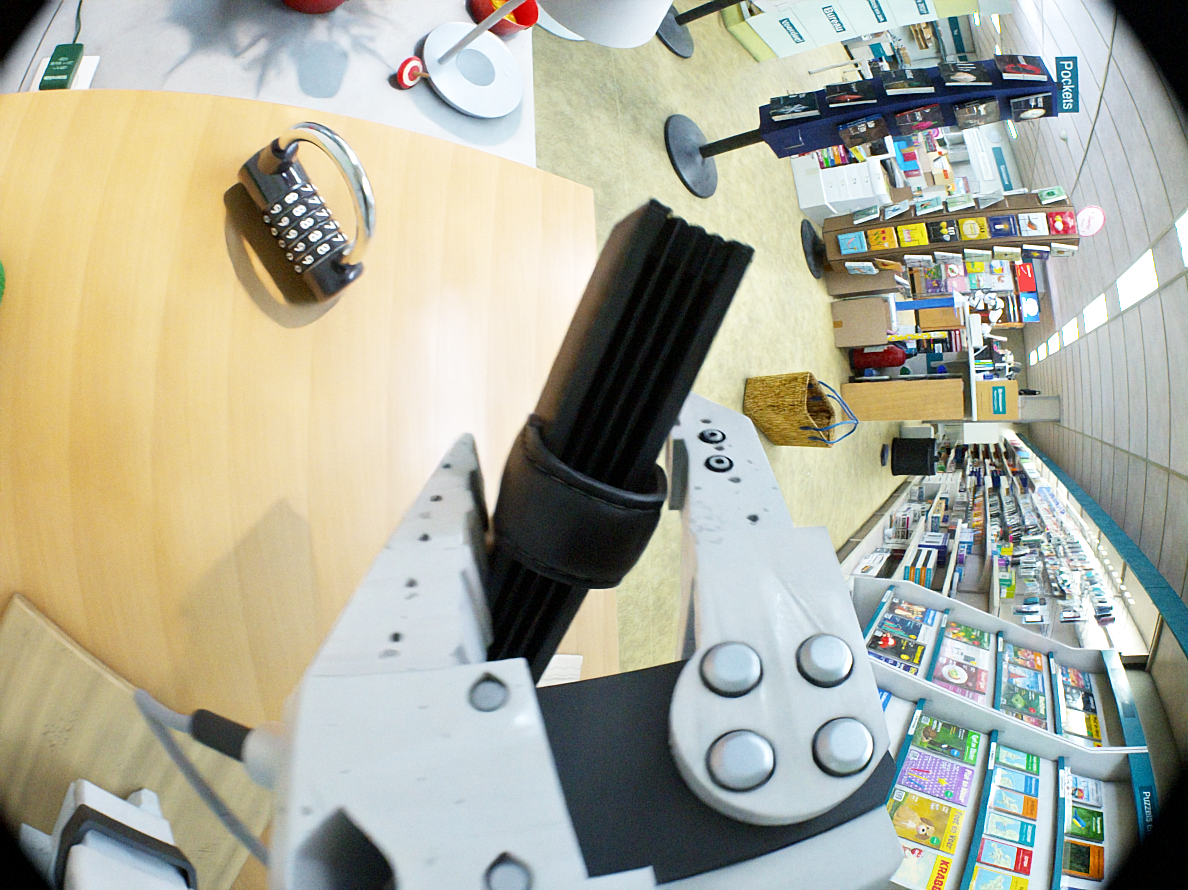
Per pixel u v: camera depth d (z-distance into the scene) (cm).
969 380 331.4
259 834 18.4
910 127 135.5
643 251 7.6
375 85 55.1
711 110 219.9
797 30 239.1
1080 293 389.8
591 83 154.6
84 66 25.4
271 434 22.6
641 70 177.3
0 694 9.7
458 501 8.9
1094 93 174.8
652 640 176.2
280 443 22.9
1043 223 190.2
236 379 21.2
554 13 46.3
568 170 146.4
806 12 218.9
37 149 11.3
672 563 184.4
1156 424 200.4
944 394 296.6
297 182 20.0
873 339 324.7
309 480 24.0
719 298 7.8
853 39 610.1
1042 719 136.0
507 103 69.6
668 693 5.3
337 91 51.3
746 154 246.1
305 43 46.6
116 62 29.0
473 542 9.0
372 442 26.7
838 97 142.8
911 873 83.0
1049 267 547.0
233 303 20.8
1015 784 106.4
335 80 50.8
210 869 15.6
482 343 32.0
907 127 135.9
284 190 19.6
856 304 329.1
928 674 170.3
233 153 19.7
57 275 13.8
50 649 12.5
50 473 14.1
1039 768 108.8
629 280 7.7
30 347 13.1
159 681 17.2
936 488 570.9
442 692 5.0
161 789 15.1
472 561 8.6
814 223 327.6
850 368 375.9
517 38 72.6
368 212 18.5
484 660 8.2
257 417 22.0
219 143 19.0
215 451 20.4
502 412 33.2
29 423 13.2
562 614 9.7
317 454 24.4
